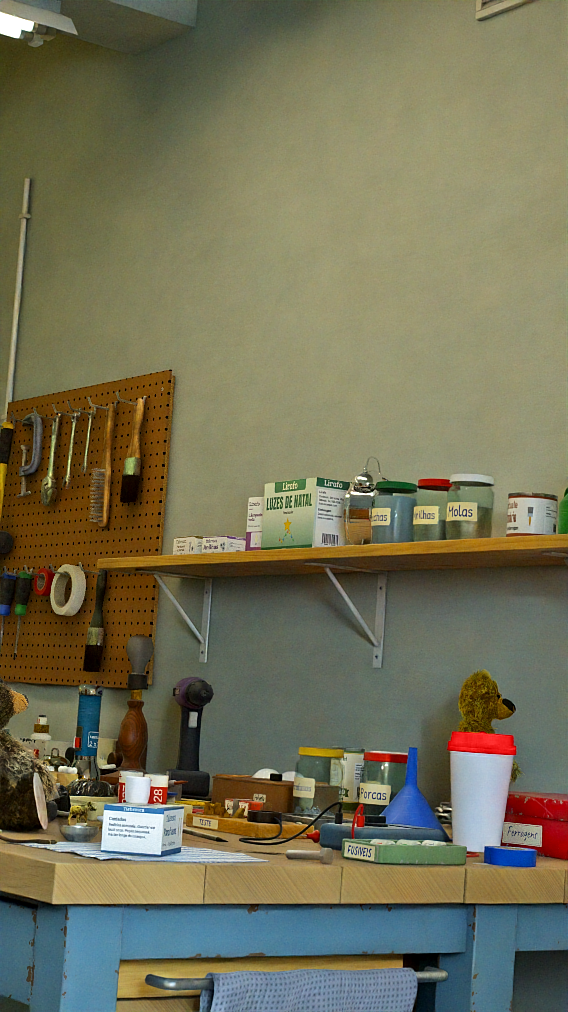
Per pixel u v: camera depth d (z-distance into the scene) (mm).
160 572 3706
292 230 3697
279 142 3772
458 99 3321
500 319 3159
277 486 3382
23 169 4704
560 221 3067
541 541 2721
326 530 3281
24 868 1890
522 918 2233
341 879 2043
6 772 2251
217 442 3826
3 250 4742
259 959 2083
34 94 4704
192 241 4000
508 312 3144
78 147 4476
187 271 4002
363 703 3337
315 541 3267
